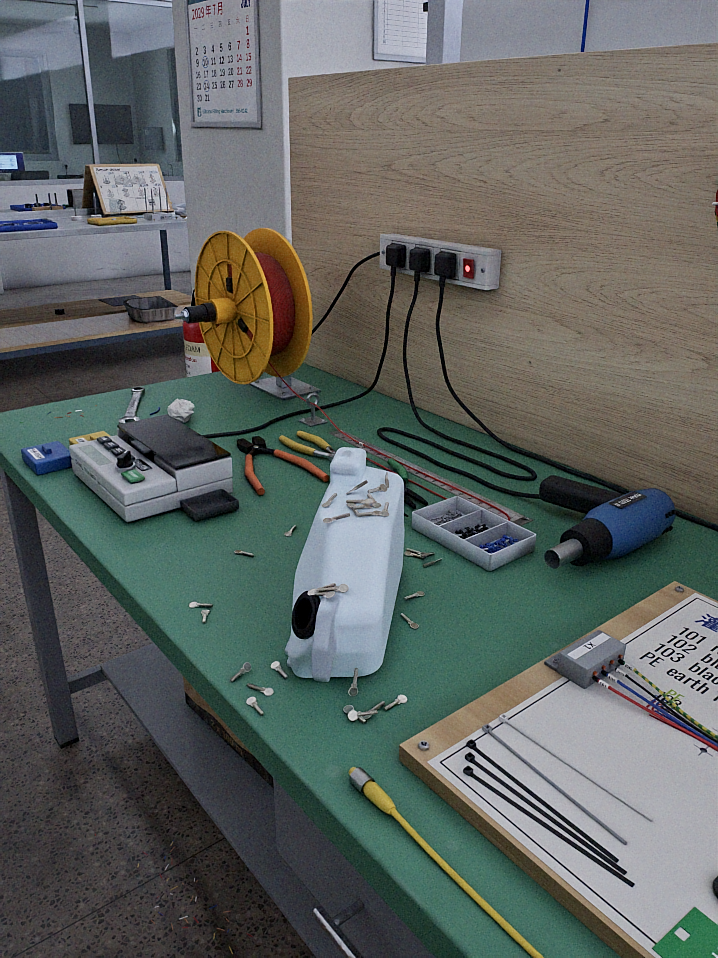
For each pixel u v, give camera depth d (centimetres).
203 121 216.2
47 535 267.3
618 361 114.1
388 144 141.1
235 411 149.7
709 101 94.1
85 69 675.7
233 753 149.8
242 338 149.3
